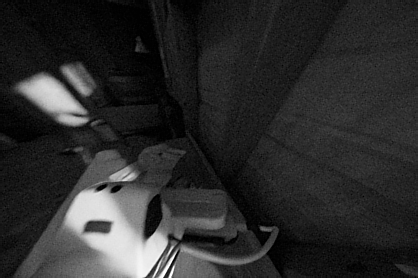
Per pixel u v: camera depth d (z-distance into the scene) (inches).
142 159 18.18
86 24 52.34
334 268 5.16
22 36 48.96
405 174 4.10
